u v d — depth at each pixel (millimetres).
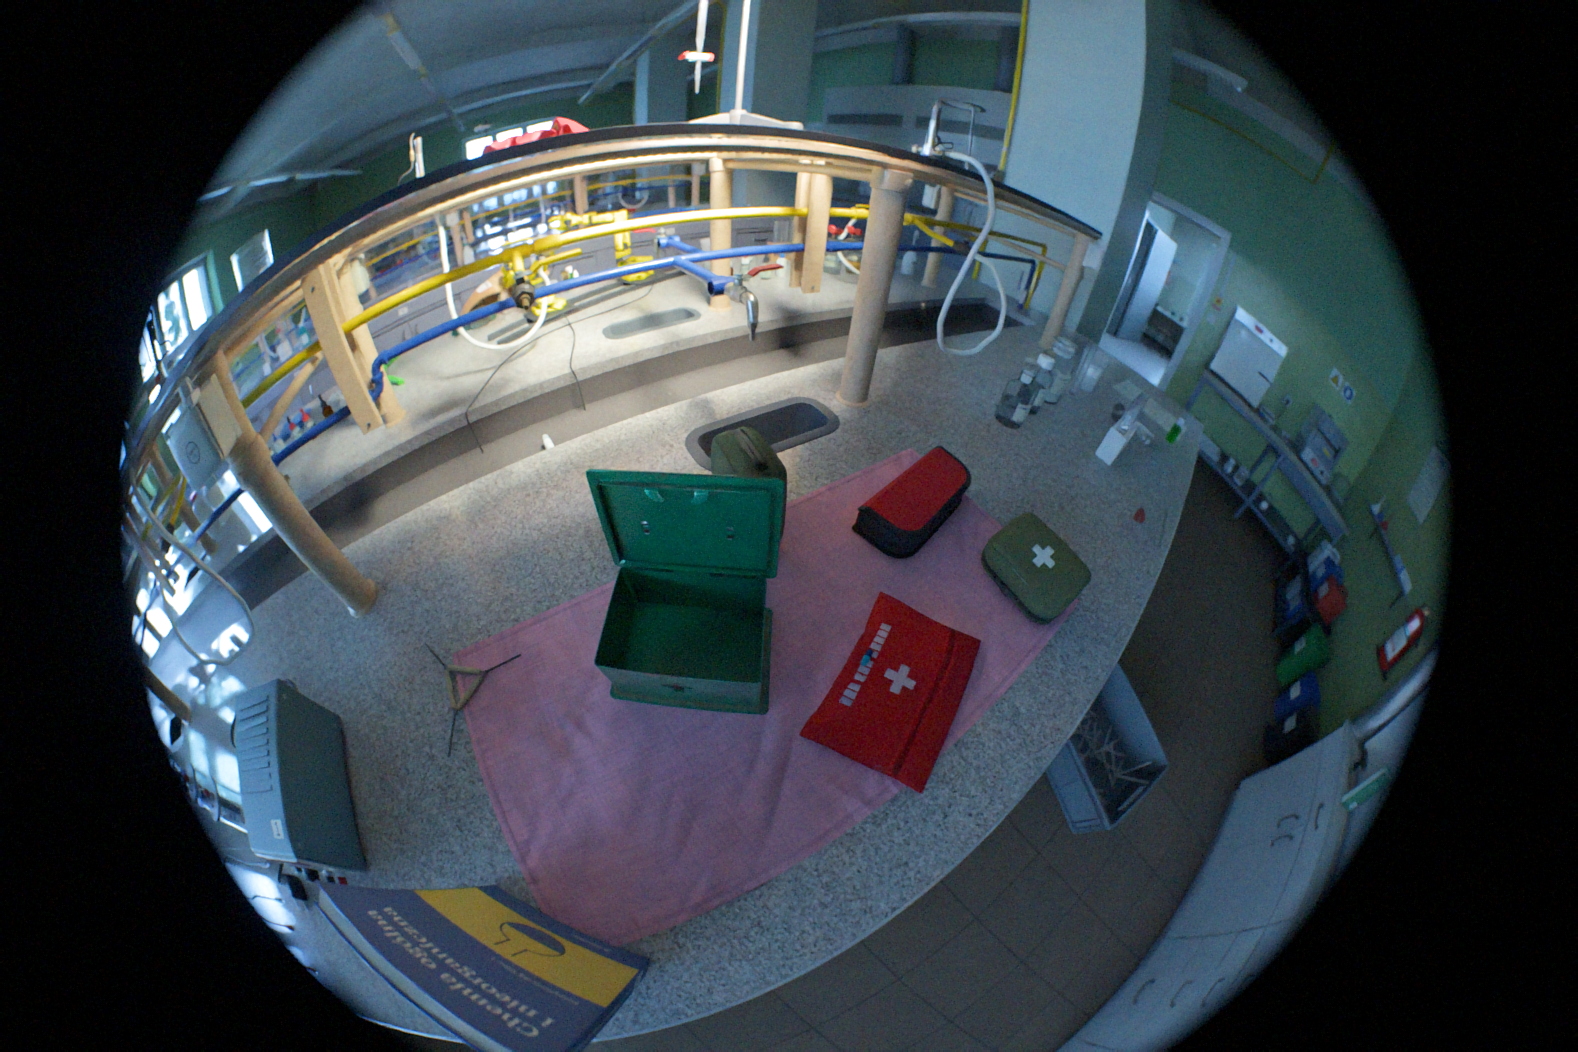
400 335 1560
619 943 199
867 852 289
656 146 287
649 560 396
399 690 321
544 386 791
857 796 327
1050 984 433
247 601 352
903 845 292
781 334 1090
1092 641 447
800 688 403
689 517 354
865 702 375
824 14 2407
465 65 1589
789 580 493
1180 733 1028
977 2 1336
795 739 365
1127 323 4569
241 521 392
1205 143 1039
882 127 3166
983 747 360
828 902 253
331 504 548
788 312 1081
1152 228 3304
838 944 220
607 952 177
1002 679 413
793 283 857
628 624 418
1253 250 1278
